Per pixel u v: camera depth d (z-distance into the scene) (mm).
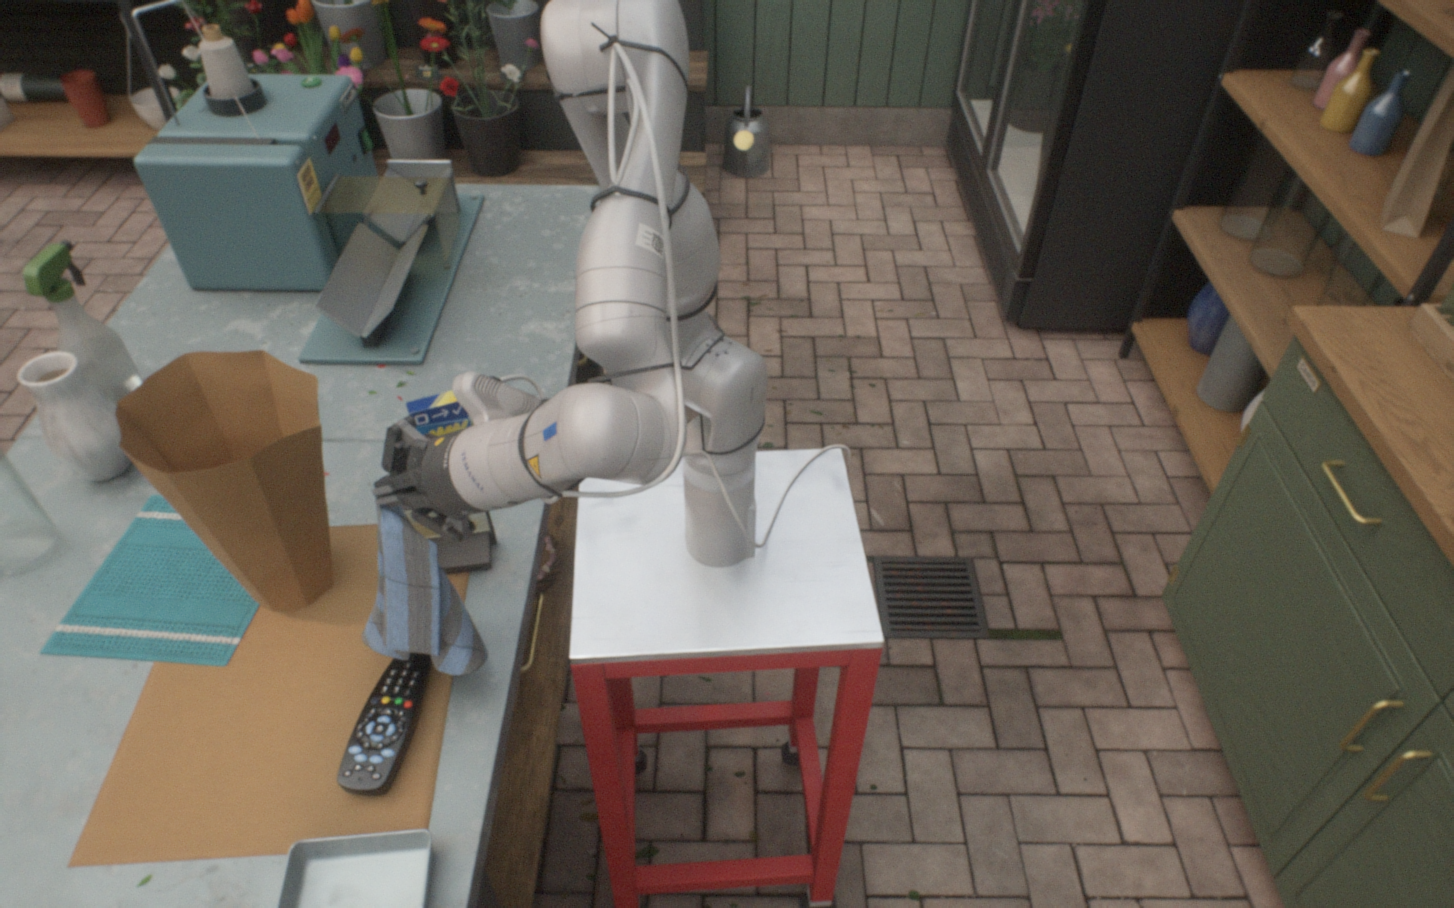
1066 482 2682
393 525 952
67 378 1267
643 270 724
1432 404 1535
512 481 773
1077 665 2255
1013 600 2386
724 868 1693
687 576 1283
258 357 1121
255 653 1173
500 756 1103
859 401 2917
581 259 733
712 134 4076
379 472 1398
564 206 1942
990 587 2414
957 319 3223
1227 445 2589
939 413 2882
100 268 3375
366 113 3411
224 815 1027
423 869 986
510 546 1301
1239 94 2377
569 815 1977
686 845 1936
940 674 2232
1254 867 1920
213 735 1094
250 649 1177
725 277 3384
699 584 1274
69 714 1111
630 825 1747
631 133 709
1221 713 1991
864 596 1263
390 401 1510
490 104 3348
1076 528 2560
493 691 1140
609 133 720
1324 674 1651
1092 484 2677
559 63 752
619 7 738
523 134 3465
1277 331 2313
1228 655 1965
